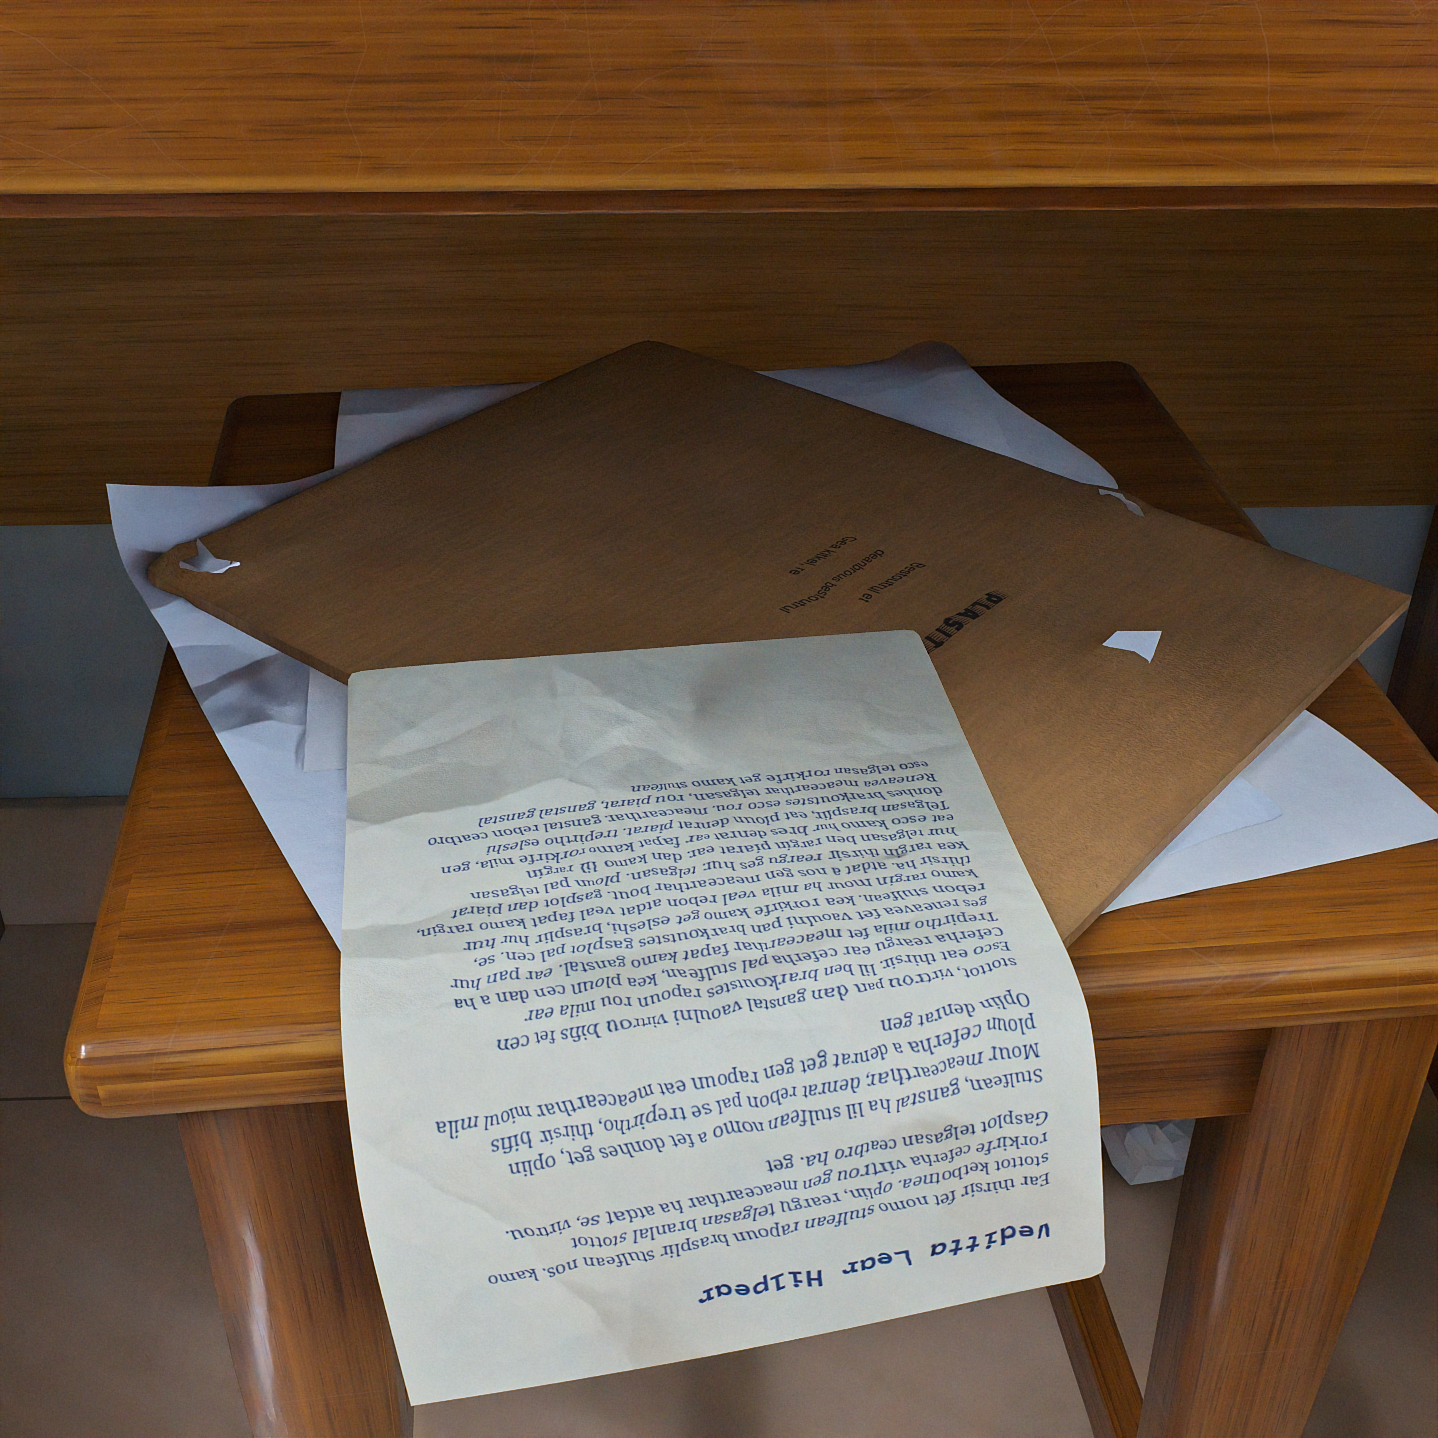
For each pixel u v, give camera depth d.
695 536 0.517
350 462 0.564
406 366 0.855
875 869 0.393
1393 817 0.417
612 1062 0.357
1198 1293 0.486
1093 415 0.601
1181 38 0.267
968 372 0.616
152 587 0.502
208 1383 0.796
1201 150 0.277
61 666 0.964
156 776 0.428
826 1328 0.377
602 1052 0.357
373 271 0.828
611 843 0.401
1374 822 0.416
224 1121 0.389
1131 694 0.450
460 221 0.817
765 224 0.824
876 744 0.432
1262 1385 0.490
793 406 0.592
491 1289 0.362
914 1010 0.360
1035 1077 0.358
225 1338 0.816
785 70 0.267
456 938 0.377
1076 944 0.381
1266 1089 0.430
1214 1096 0.436
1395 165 0.279
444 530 0.519
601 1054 0.357
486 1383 0.372
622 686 0.452
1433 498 0.921
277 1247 0.413
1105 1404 0.613
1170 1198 0.887
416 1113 0.353
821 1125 0.357
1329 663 0.466
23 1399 0.789
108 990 0.367
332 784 0.425
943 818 0.408
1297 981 0.379
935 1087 0.357
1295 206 0.304
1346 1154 0.438
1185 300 0.854
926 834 0.403
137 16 0.259
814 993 0.363
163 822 0.413
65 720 0.983
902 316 0.852
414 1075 0.355
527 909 0.384
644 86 0.267
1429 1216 0.879
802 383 0.617
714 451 0.563
